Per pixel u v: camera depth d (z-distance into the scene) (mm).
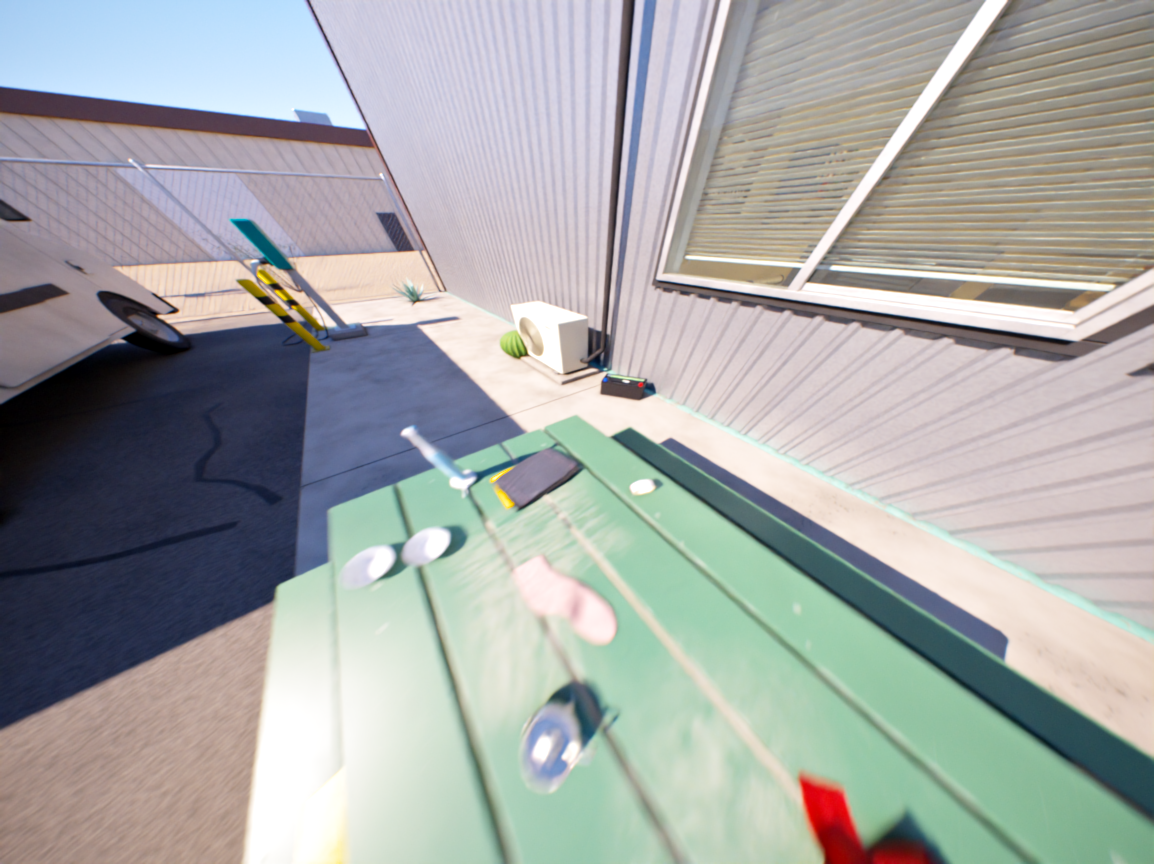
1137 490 725
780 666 351
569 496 577
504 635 382
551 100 1365
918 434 998
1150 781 415
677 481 915
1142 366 626
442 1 1520
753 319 1211
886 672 345
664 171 1140
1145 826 256
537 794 275
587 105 1233
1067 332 644
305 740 461
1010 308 703
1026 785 275
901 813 263
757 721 313
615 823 261
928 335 851
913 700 325
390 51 2172
